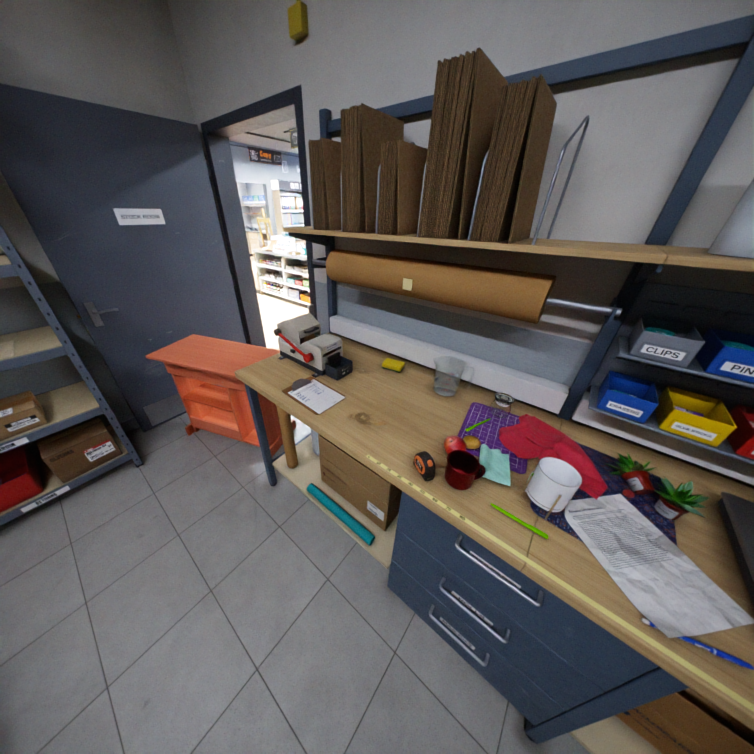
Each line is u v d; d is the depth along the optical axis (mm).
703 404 787
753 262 487
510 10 758
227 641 1141
